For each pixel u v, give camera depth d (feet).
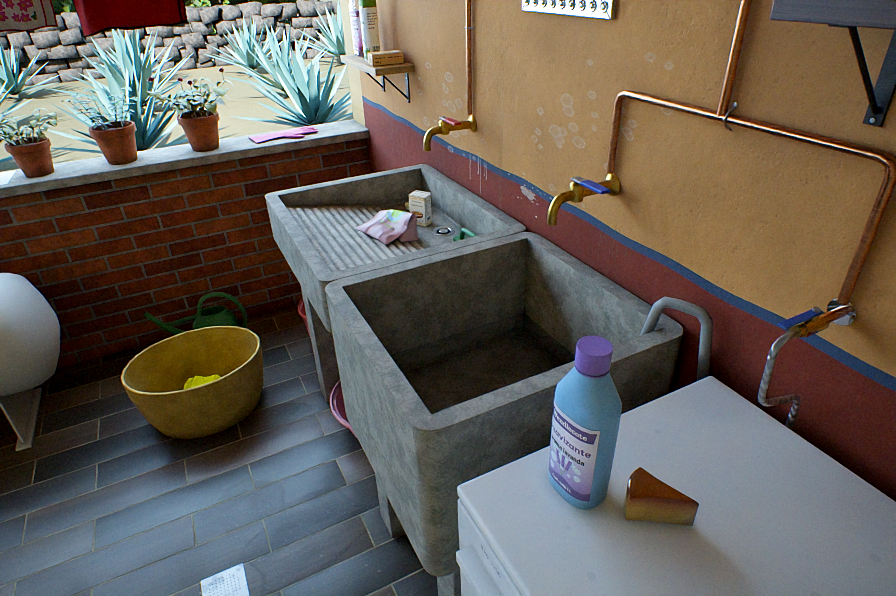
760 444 3.002
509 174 5.350
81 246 7.763
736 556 2.456
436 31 5.913
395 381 3.395
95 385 7.999
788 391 3.239
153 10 5.882
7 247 7.361
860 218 2.648
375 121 8.333
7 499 6.318
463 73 5.635
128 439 7.061
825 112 2.665
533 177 5.001
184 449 6.884
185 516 6.048
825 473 2.825
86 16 5.616
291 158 8.528
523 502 2.734
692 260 3.623
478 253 4.878
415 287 4.734
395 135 7.752
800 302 3.030
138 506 6.178
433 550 3.579
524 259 5.156
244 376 6.930
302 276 5.222
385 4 6.907
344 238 5.645
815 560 2.429
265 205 8.663
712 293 3.547
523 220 5.340
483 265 4.965
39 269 7.655
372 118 8.417
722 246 3.387
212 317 8.347
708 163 3.323
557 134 4.535
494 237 5.079
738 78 3.015
